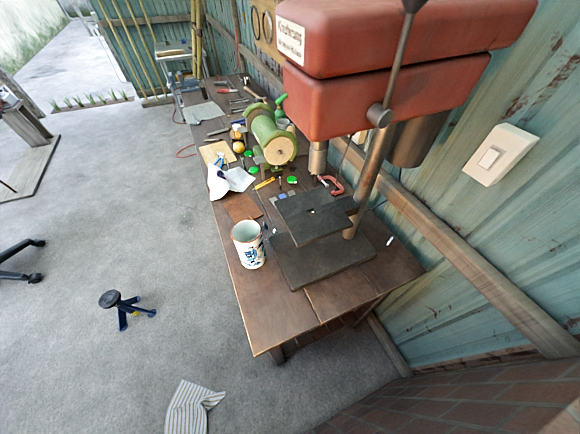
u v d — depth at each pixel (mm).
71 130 3142
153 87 3716
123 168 2577
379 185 892
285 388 1266
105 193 2308
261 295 741
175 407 1212
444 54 341
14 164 2636
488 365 721
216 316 1519
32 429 1161
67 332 1459
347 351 1382
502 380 535
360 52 283
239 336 1439
